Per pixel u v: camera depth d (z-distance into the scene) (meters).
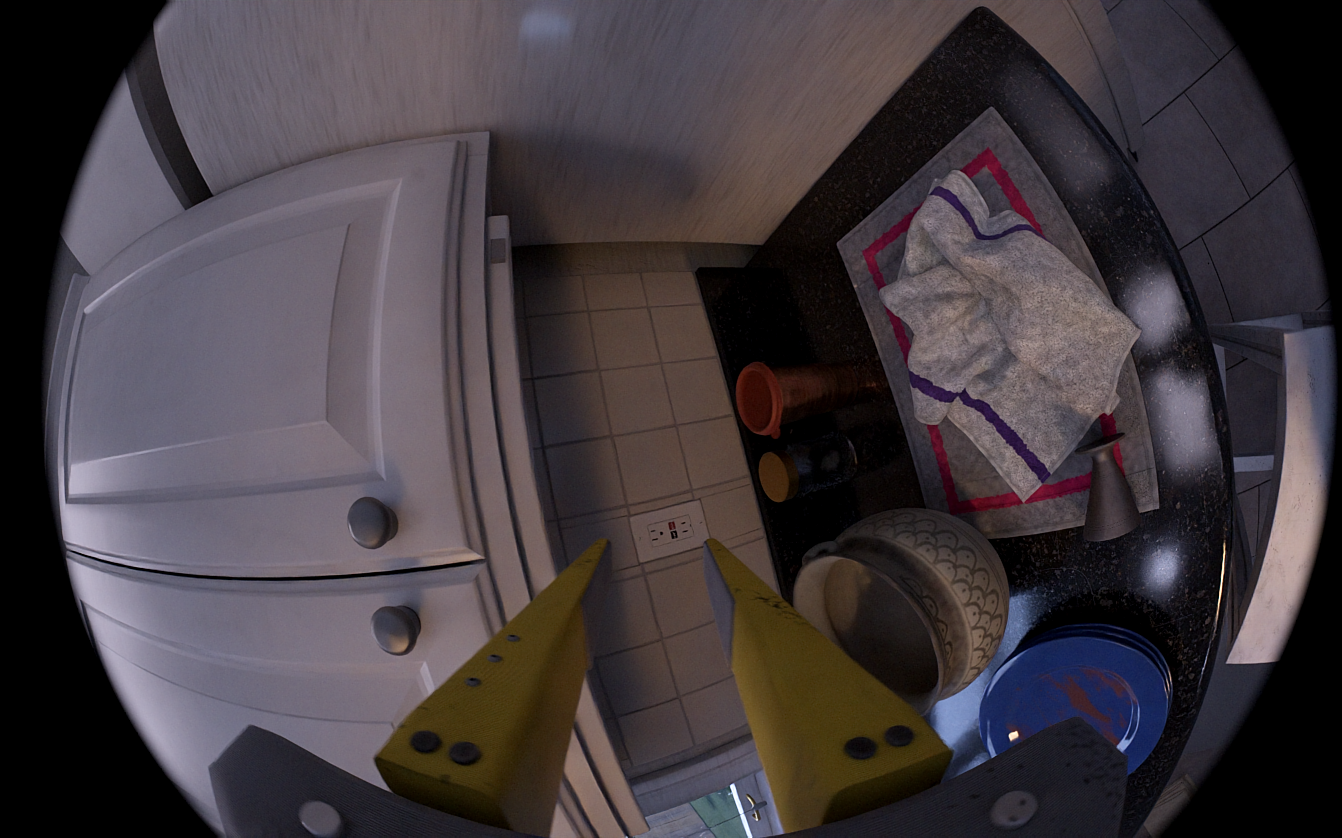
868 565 0.282
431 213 0.261
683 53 0.308
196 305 0.151
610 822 0.178
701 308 0.714
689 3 0.251
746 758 0.468
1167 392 0.167
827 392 0.512
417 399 0.222
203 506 0.125
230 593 0.119
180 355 0.136
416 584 0.190
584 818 0.173
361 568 0.181
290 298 0.198
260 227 0.198
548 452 0.546
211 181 0.166
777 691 0.056
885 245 0.454
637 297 0.675
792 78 0.358
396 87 0.235
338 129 0.238
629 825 0.191
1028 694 0.247
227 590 0.119
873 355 0.509
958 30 0.259
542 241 0.548
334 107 0.213
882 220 0.449
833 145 0.478
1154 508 0.173
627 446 0.590
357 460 0.200
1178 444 0.155
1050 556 0.283
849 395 0.536
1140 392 0.193
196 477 0.130
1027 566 0.308
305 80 0.165
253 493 0.154
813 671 0.058
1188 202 0.341
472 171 0.307
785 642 0.071
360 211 0.241
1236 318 0.266
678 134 0.419
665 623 0.523
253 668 0.109
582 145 0.399
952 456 0.404
